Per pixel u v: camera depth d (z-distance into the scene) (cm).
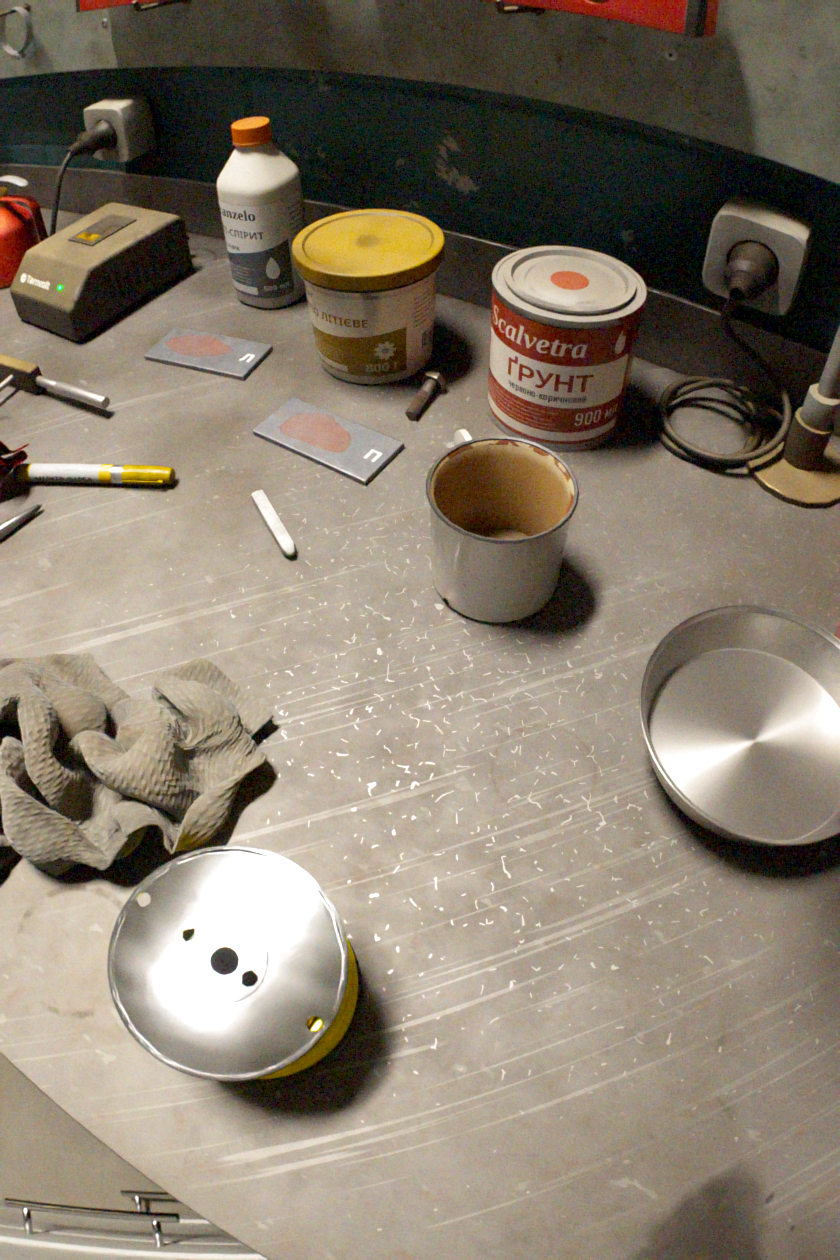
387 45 52.6
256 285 69.8
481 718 45.2
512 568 44.6
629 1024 34.4
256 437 60.5
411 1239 28.2
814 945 36.0
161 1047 28.2
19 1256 48.2
